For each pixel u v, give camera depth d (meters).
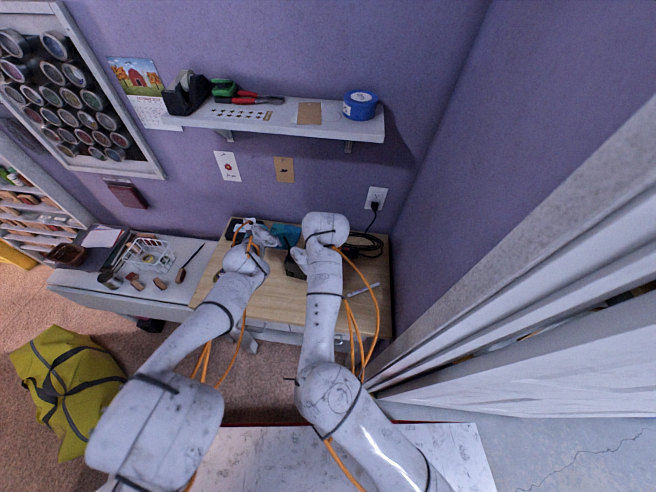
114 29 0.594
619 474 1.257
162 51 0.620
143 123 0.794
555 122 0.287
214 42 0.588
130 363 1.556
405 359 0.719
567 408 0.914
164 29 0.581
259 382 1.502
